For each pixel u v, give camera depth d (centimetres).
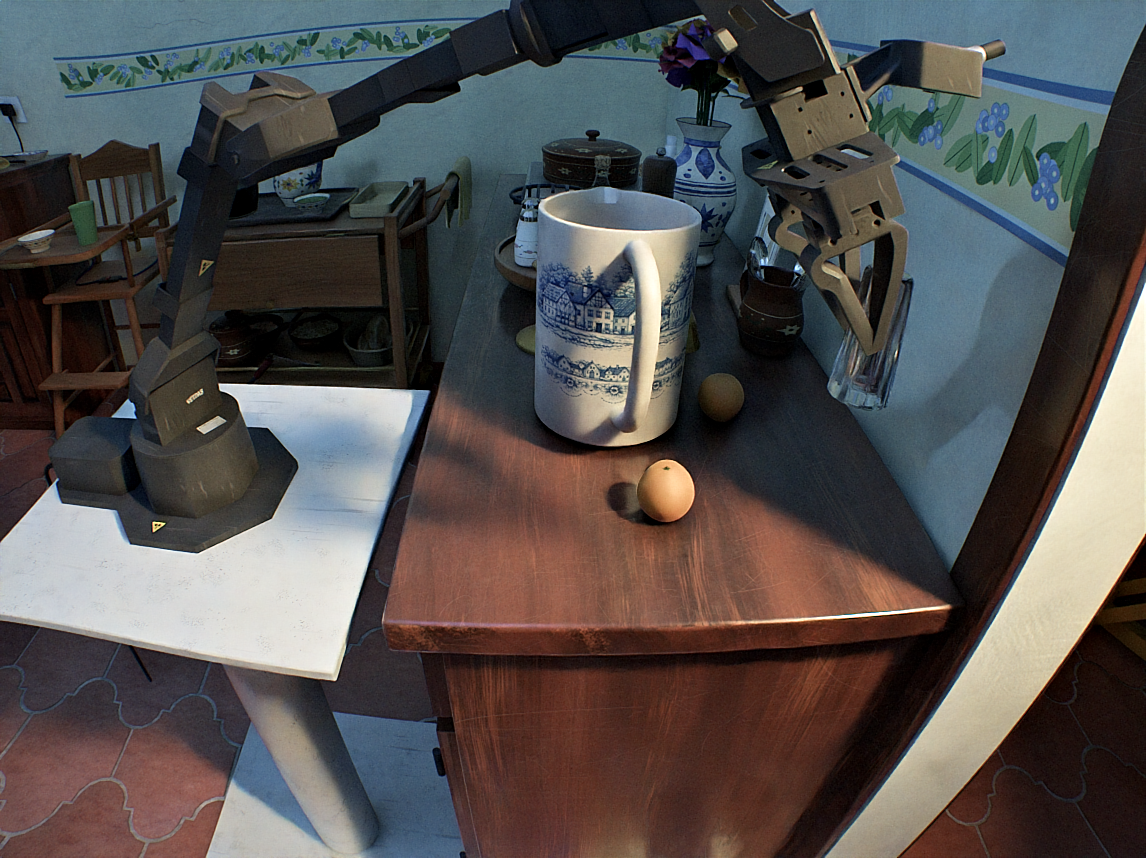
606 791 67.6
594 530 58.4
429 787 121.5
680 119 106.9
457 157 210.0
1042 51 40.4
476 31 31.6
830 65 28.1
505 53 31.8
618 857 79.0
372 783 120.6
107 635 48.6
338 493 67.2
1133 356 36.4
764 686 58.3
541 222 60.3
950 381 58.8
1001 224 49.0
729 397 70.5
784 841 80.6
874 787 65.8
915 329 65.3
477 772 64.3
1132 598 168.3
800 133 30.8
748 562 55.9
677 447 69.4
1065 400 40.4
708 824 74.6
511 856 77.5
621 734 61.1
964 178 53.8
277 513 63.9
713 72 100.7
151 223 210.3
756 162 34.6
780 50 27.4
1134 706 135.7
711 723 61.1
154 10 170.1
